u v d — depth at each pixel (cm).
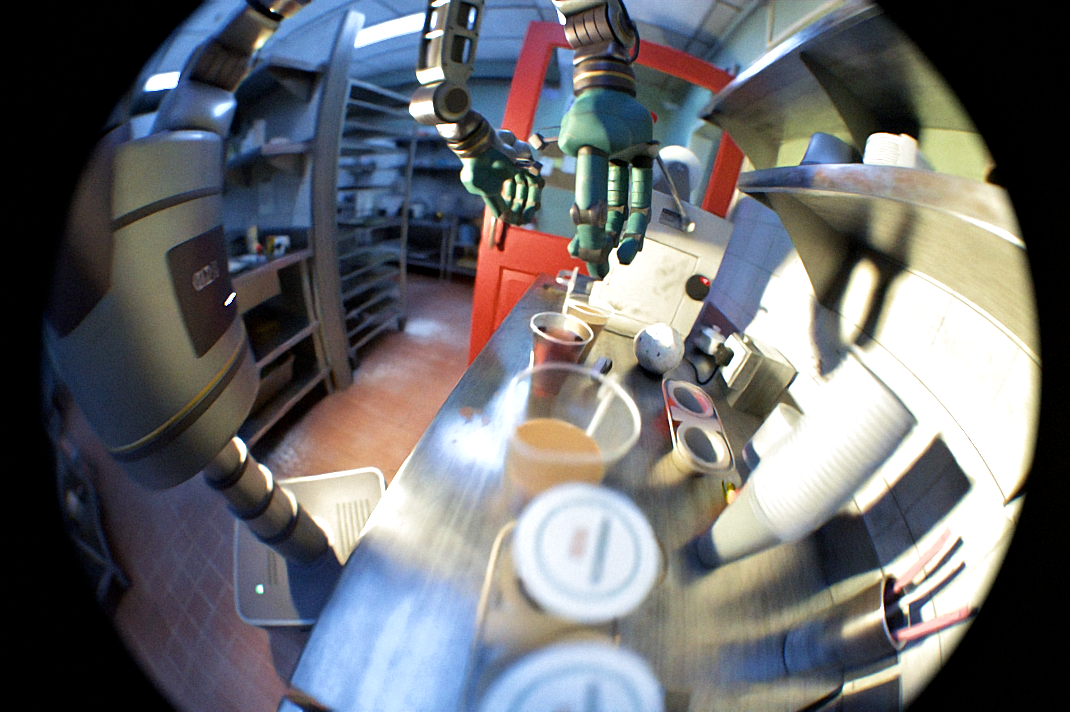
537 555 14.3
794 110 29.1
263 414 94.2
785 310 54.0
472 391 43.3
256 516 34.2
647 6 65.0
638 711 6.4
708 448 39.4
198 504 56.2
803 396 43.6
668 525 29.8
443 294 287.5
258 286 76.2
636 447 40.4
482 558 23.5
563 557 14.4
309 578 48.8
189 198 9.5
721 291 90.8
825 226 31.3
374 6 59.0
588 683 8.1
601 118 21.9
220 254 18.8
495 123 250.2
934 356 12.2
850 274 31.8
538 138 32.0
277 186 78.0
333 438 119.9
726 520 23.4
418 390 164.6
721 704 10.0
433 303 265.6
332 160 79.3
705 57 99.1
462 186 302.8
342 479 79.7
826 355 38.5
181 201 8.5
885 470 18.8
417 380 171.6
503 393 44.5
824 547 24.5
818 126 28.0
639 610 20.7
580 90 23.2
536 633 15.3
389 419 141.0
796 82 19.3
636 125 23.4
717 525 24.8
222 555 48.5
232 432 23.4
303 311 118.0
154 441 10.3
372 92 82.9
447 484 29.5
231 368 23.5
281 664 30.0
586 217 29.3
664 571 24.6
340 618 14.2
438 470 30.7
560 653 9.5
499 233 112.5
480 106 237.7
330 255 105.7
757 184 31.1
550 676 8.3
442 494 28.3
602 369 48.0
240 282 62.2
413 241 355.1
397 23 89.4
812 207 29.6
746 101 38.5
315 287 107.8
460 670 13.8
